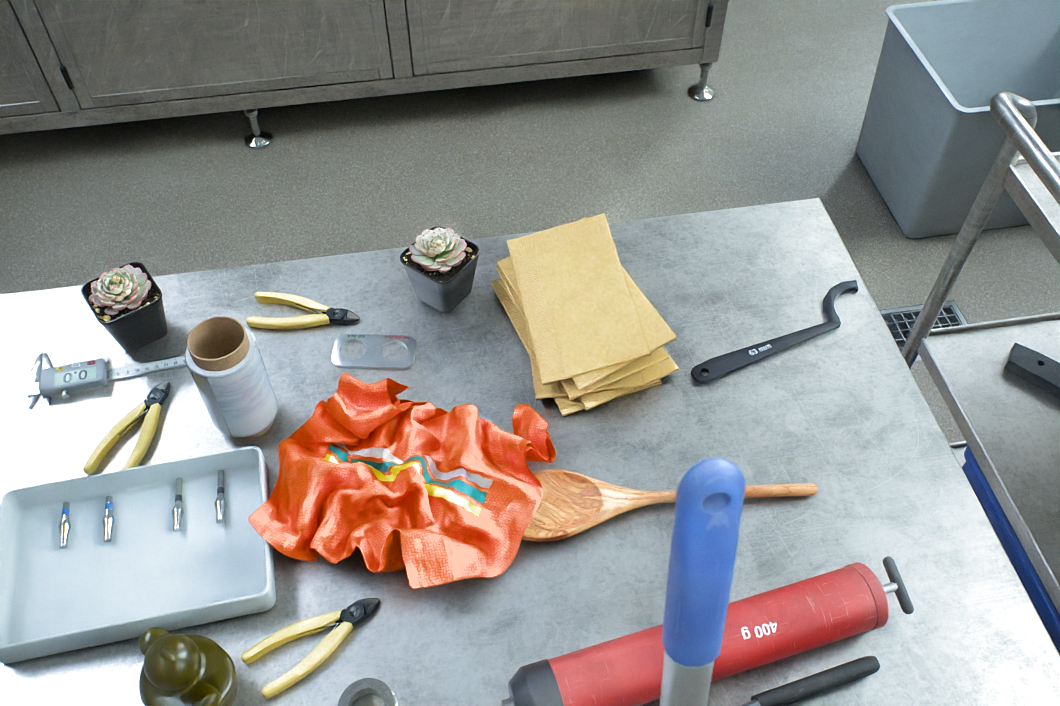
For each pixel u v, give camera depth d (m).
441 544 0.851
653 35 2.594
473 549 0.868
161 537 0.905
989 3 2.361
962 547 0.902
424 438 0.944
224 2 2.319
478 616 0.860
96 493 0.931
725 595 0.443
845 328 1.070
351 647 0.842
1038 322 1.495
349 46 2.467
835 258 1.137
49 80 2.401
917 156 2.304
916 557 0.896
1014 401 1.401
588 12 2.507
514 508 0.898
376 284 1.111
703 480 0.400
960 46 2.443
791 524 0.917
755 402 1.007
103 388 1.018
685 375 1.029
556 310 1.024
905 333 2.253
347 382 0.946
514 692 0.769
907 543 0.905
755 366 1.037
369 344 1.049
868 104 2.514
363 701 0.813
